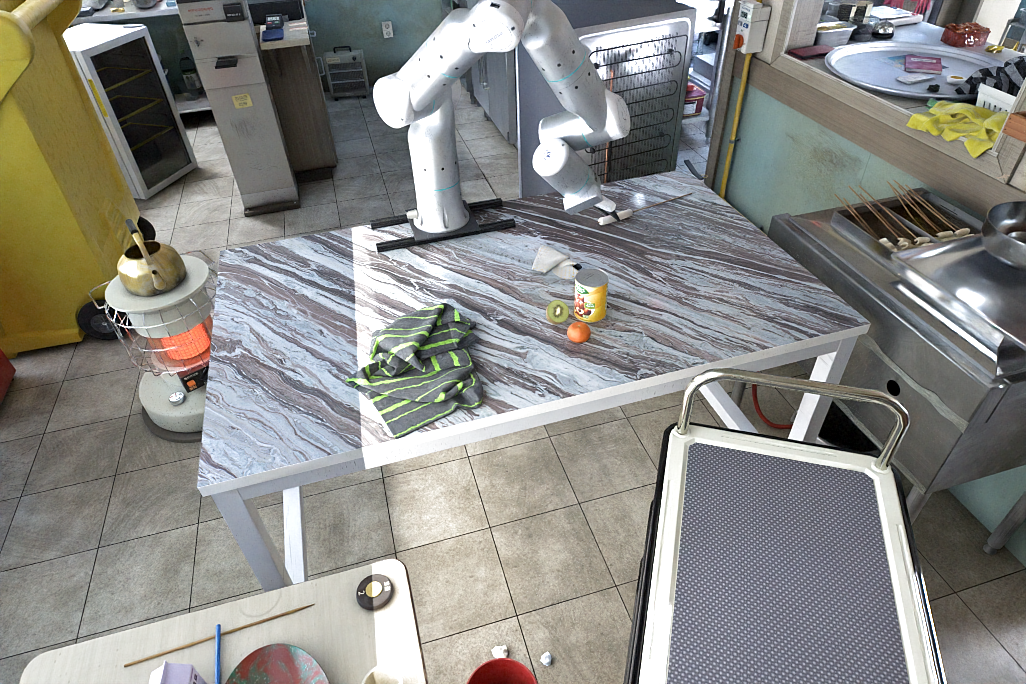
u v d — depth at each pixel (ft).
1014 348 4.342
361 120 15.467
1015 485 6.002
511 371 4.510
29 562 6.518
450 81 4.660
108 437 7.803
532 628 5.803
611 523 6.612
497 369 4.531
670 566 3.818
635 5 7.732
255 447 4.057
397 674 3.001
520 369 4.522
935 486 4.806
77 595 6.219
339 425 4.175
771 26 7.925
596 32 7.184
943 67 7.134
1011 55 7.400
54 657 3.387
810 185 7.840
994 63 7.043
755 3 7.773
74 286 8.716
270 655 3.281
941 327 4.541
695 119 13.316
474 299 5.183
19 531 6.810
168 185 13.117
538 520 6.673
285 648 3.293
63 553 6.584
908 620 3.519
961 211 5.508
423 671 3.263
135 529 6.774
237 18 9.970
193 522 6.814
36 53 8.178
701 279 5.278
